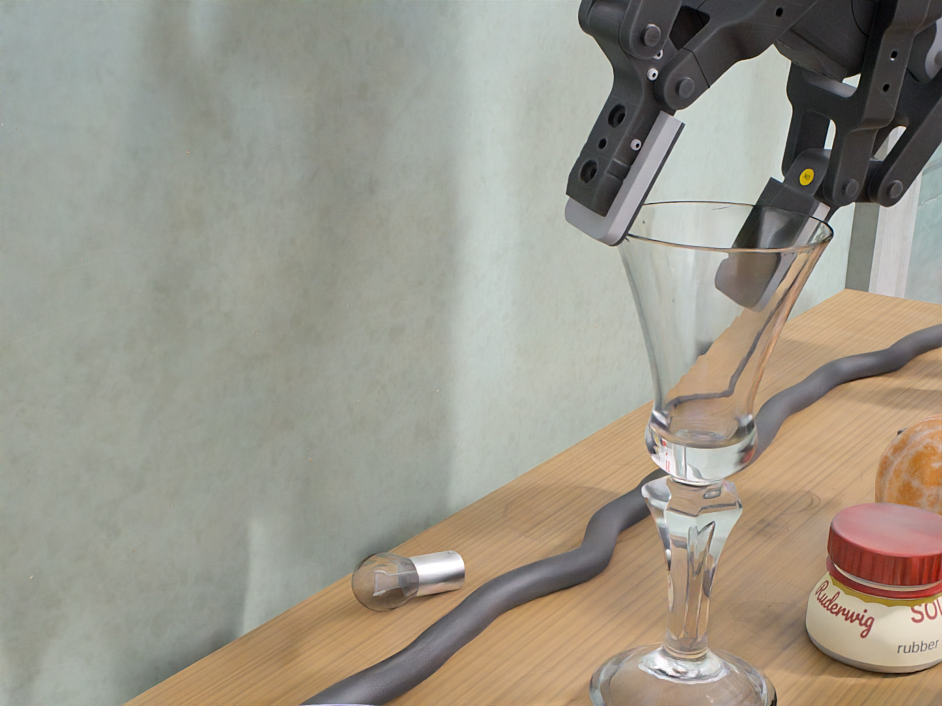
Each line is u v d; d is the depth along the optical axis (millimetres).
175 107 438
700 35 353
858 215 956
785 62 800
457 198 575
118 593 476
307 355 524
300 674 479
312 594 567
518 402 659
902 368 774
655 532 582
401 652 467
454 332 600
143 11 418
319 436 543
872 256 962
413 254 561
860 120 387
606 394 731
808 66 387
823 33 371
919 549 463
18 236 403
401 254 554
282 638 502
